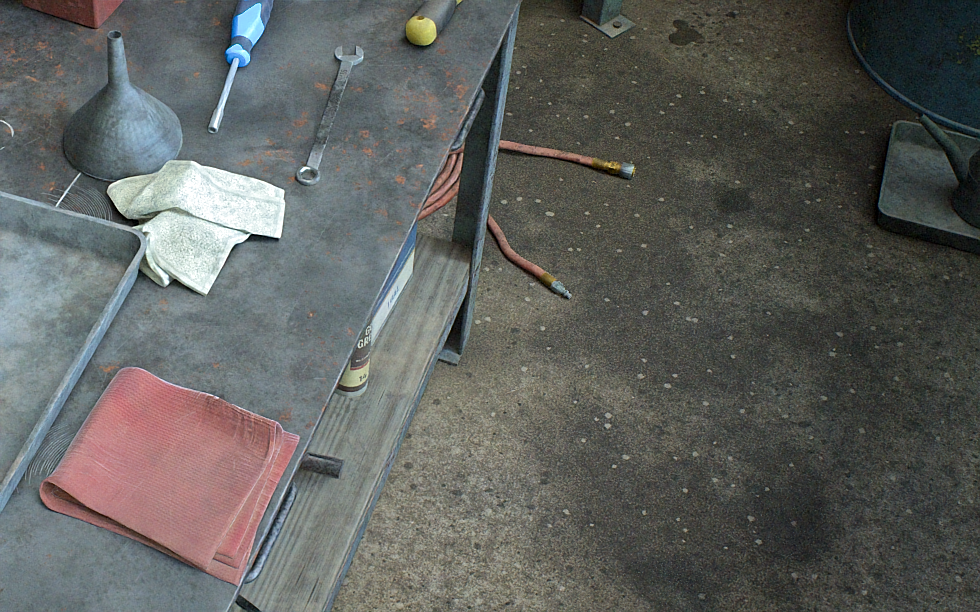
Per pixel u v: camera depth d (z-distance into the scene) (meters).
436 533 2.254
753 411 2.394
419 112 1.564
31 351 1.353
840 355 2.467
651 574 2.194
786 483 2.297
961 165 2.630
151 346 1.354
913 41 2.818
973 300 2.541
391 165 1.509
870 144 2.817
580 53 3.031
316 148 1.523
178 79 1.614
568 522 2.261
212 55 1.641
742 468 2.318
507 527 2.258
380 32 1.659
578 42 3.056
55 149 1.542
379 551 2.236
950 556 2.199
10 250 1.442
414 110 1.567
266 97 1.589
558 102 2.929
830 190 2.736
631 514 2.267
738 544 2.225
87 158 1.505
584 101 2.928
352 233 1.445
